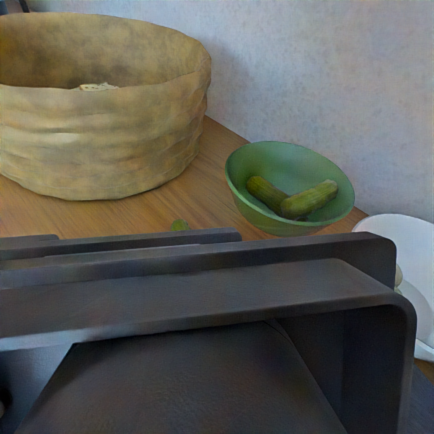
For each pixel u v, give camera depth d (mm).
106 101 144
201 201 218
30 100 135
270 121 283
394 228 177
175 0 298
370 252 62
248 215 176
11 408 56
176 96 169
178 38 248
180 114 187
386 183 228
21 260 57
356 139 229
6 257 67
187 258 56
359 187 246
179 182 231
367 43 192
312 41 218
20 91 132
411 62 180
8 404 55
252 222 181
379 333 52
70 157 164
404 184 218
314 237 65
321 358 65
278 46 240
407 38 176
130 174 190
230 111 317
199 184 232
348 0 188
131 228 189
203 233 74
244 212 178
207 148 273
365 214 234
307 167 221
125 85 297
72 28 252
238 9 250
